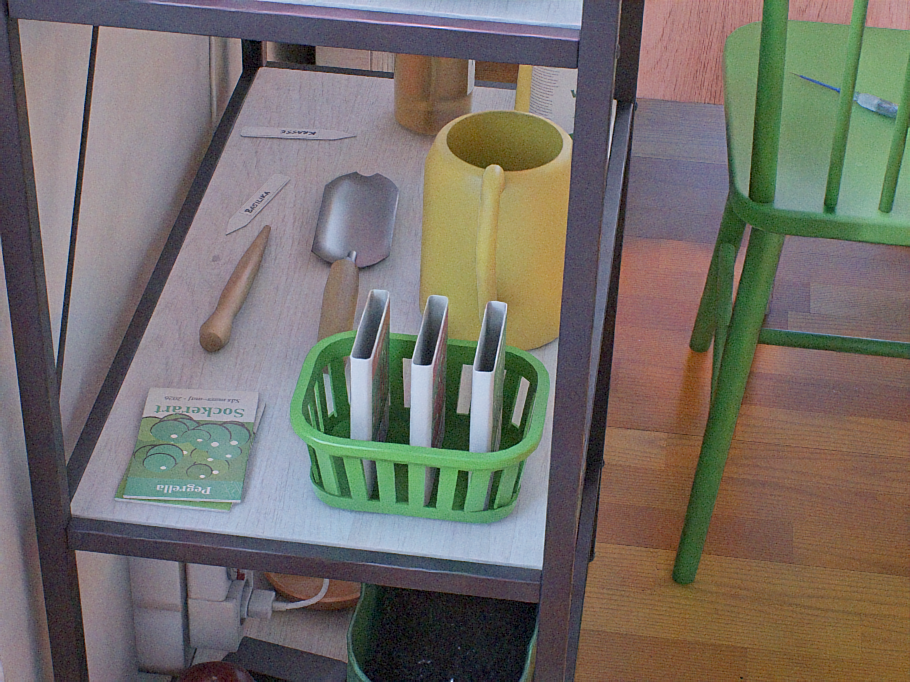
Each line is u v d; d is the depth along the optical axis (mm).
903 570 2212
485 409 1361
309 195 1734
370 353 1444
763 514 2278
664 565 2208
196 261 1651
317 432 1373
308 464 1455
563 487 1313
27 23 1317
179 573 1736
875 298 2615
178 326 1581
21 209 1242
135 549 1398
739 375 2064
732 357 2057
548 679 1414
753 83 2131
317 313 1600
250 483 1437
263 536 1396
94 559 1620
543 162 1584
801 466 2346
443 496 1391
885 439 2389
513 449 1365
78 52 1436
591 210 1189
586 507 2067
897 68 2165
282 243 1675
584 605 2156
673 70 2346
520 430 1462
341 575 1387
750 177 1938
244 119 1829
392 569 1378
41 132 1370
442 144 1514
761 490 2311
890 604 2170
